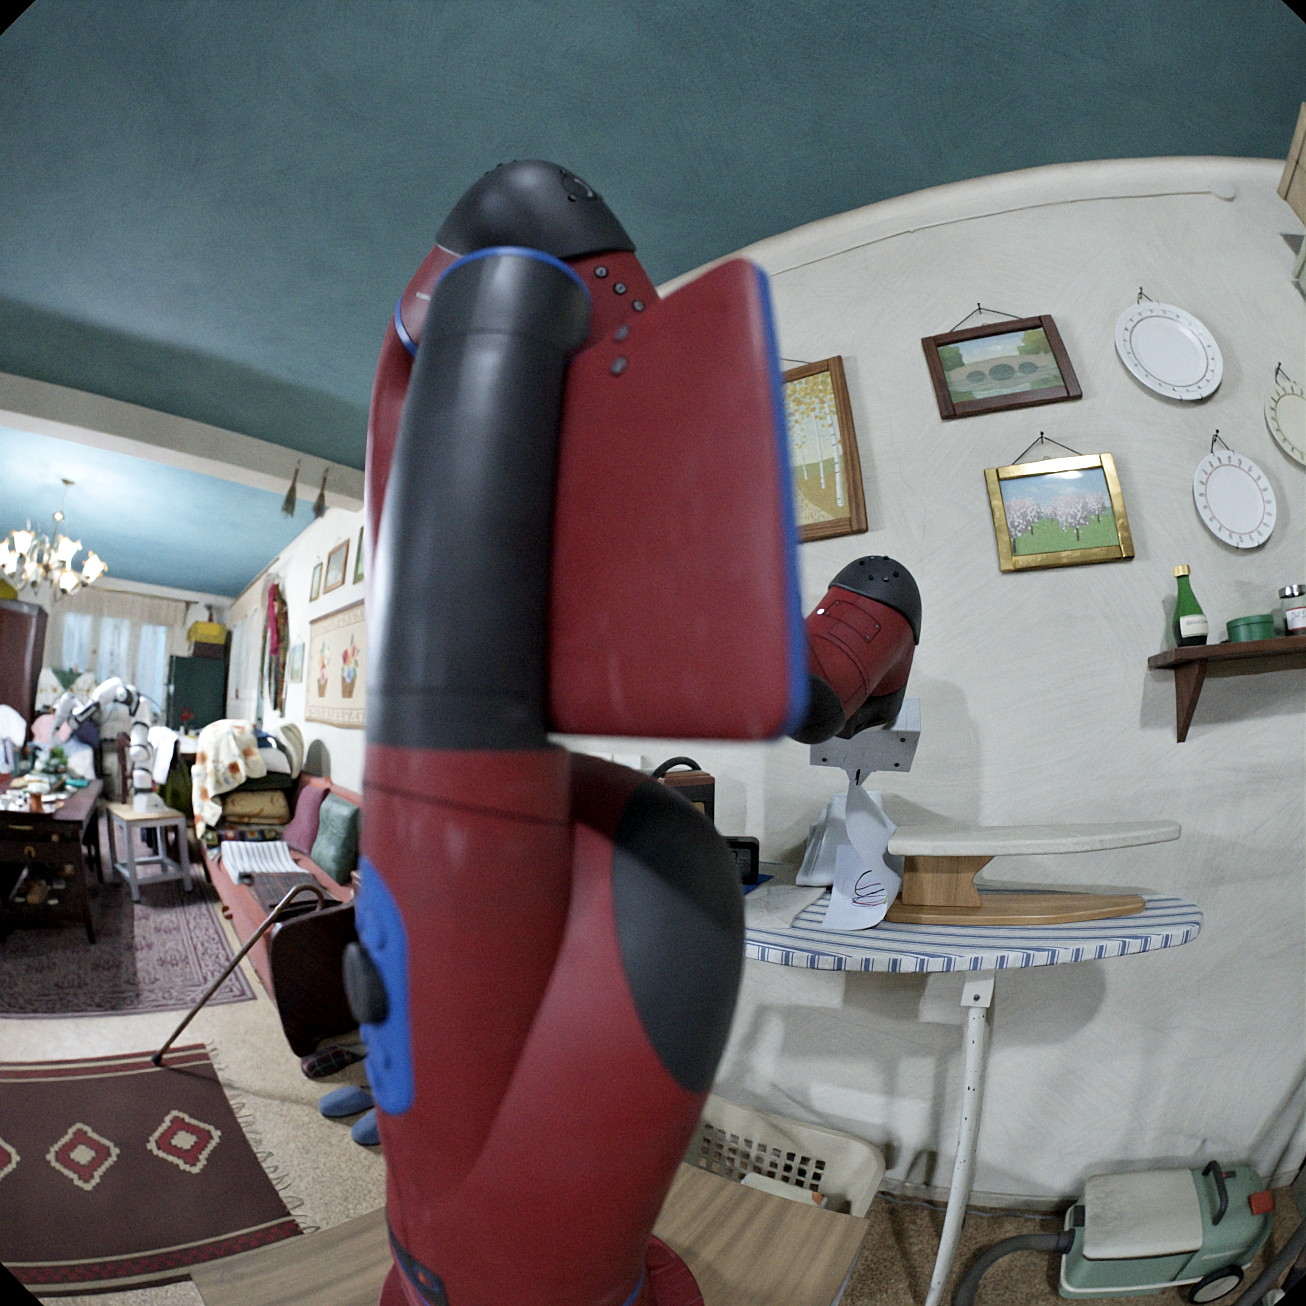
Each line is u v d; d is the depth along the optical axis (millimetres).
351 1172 662
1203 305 514
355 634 2318
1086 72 366
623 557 159
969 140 673
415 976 138
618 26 513
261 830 1985
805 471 1045
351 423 1939
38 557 2682
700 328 148
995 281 803
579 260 243
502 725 163
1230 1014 391
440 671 158
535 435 181
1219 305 489
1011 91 502
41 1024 546
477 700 160
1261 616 431
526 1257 104
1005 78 476
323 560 2837
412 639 159
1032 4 271
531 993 152
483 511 168
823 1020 876
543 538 182
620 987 160
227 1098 739
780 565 126
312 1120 794
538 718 174
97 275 695
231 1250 294
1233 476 517
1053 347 725
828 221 1025
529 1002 151
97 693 1771
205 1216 341
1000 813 759
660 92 682
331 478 2248
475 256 181
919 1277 405
